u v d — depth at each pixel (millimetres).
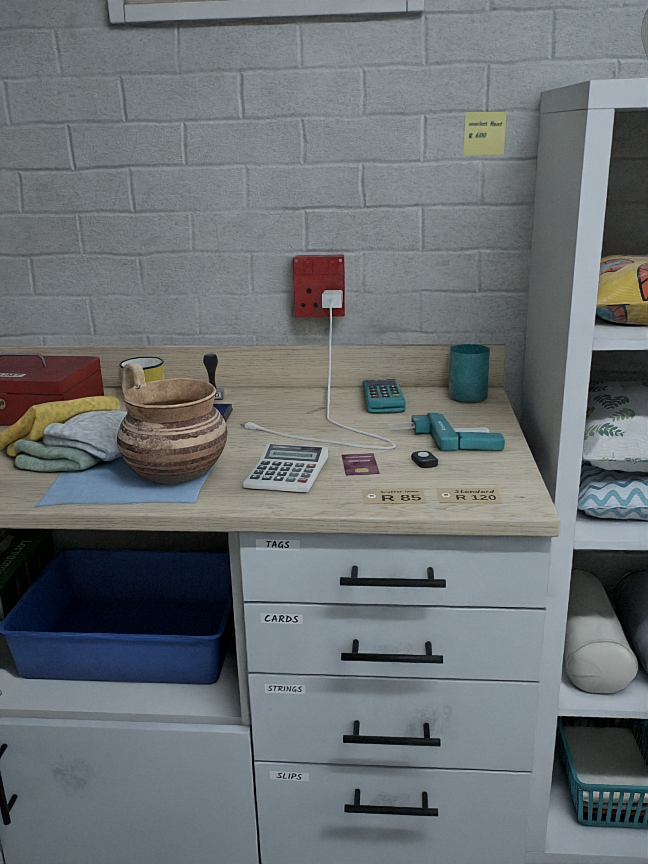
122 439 1201
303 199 1585
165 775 1343
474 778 1294
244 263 1638
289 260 1629
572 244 1220
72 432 1285
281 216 1600
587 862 1606
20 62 1539
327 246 1613
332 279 1593
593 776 1705
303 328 1676
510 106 1497
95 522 1162
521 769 1280
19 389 1487
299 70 1504
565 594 1401
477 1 1441
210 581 1642
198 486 1233
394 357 1663
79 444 1294
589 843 1625
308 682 1254
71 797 1377
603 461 1366
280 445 1328
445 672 1227
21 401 1496
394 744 1228
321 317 1665
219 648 1394
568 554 1374
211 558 1628
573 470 1320
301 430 1457
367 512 1138
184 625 1573
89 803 1379
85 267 1668
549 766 1533
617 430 1383
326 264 1584
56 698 1384
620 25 1436
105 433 1304
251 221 1608
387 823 1341
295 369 1689
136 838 1398
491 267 1602
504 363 1649
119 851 1412
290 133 1544
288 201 1589
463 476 1248
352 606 1200
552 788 1762
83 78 1539
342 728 1280
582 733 1826
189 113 1546
